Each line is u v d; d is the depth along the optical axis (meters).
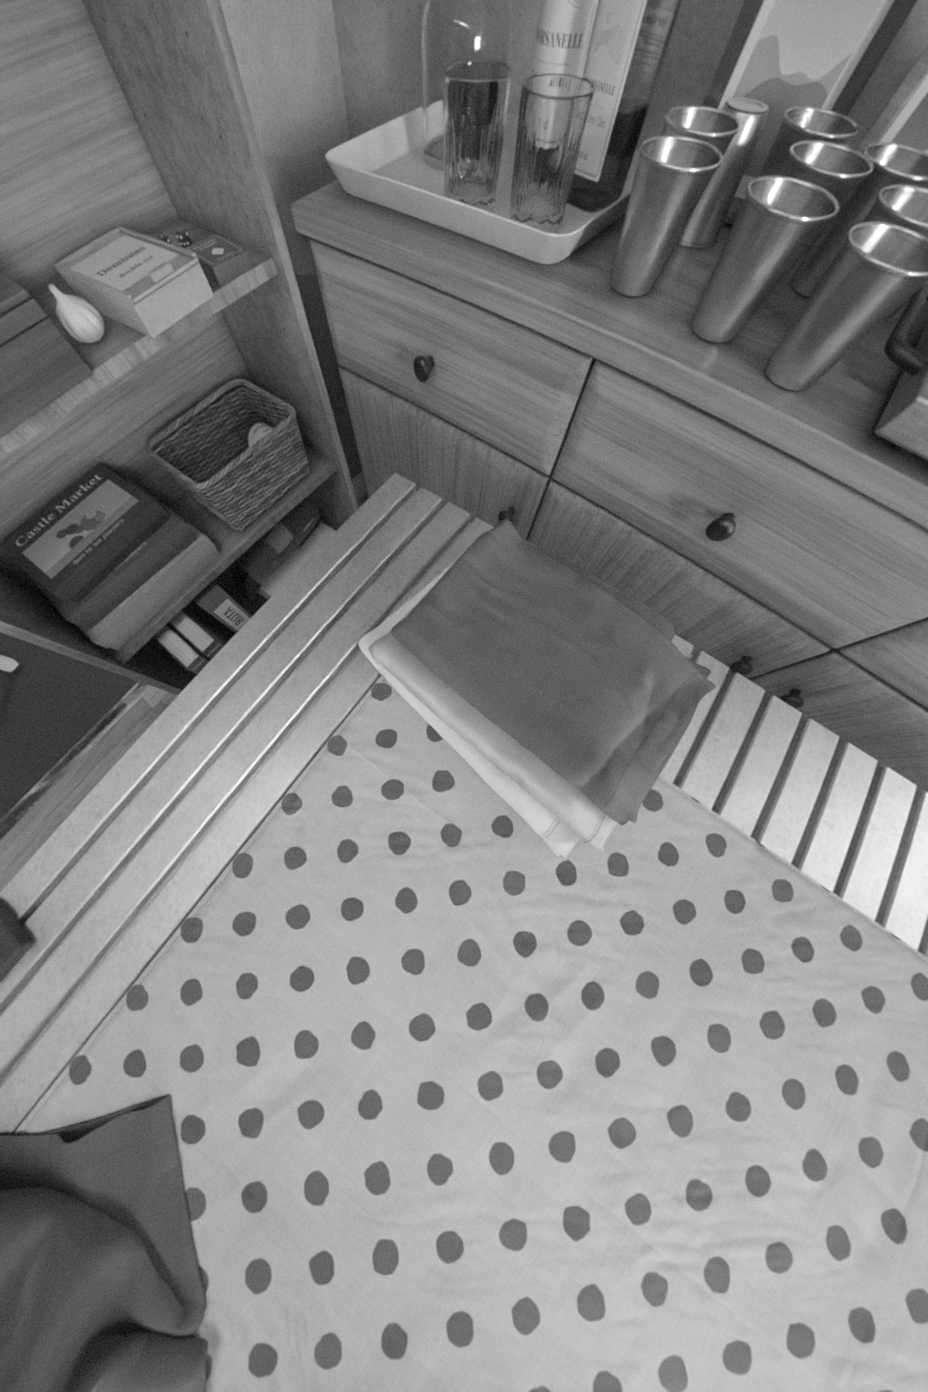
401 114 0.538
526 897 0.261
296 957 0.251
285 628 0.343
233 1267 0.200
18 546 0.562
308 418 0.717
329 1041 0.236
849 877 0.261
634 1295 0.194
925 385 0.240
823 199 0.243
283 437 0.660
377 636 0.311
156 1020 0.240
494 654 0.291
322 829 0.277
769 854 0.266
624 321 0.329
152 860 0.272
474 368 0.443
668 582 0.511
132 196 0.452
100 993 0.245
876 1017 0.233
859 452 0.278
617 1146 0.216
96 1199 0.207
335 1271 0.199
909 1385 0.177
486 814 0.279
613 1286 0.196
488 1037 0.236
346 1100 0.226
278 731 0.301
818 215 0.247
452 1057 0.232
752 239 0.250
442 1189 0.211
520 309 0.355
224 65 0.311
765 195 0.256
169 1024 0.239
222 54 0.305
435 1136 0.220
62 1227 0.187
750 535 0.387
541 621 0.300
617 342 0.327
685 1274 0.196
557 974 0.246
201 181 0.428
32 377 0.353
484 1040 0.235
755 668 0.525
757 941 0.249
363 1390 0.183
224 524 0.743
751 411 0.303
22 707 1.082
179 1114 0.223
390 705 0.306
